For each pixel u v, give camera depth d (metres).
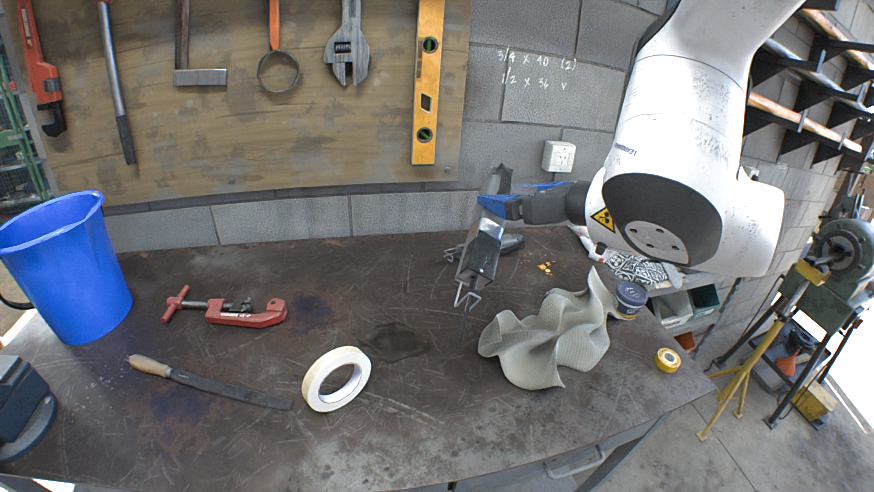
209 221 0.844
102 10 0.456
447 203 0.988
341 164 0.841
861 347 1.667
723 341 1.834
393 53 0.725
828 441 1.092
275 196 0.864
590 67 0.850
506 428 0.498
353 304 0.726
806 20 0.793
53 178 0.628
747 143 1.128
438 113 0.827
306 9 0.625
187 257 0.815
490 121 0.889
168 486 0.336
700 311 1.097
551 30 0.778
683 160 0.168
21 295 1.585
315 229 0.939
